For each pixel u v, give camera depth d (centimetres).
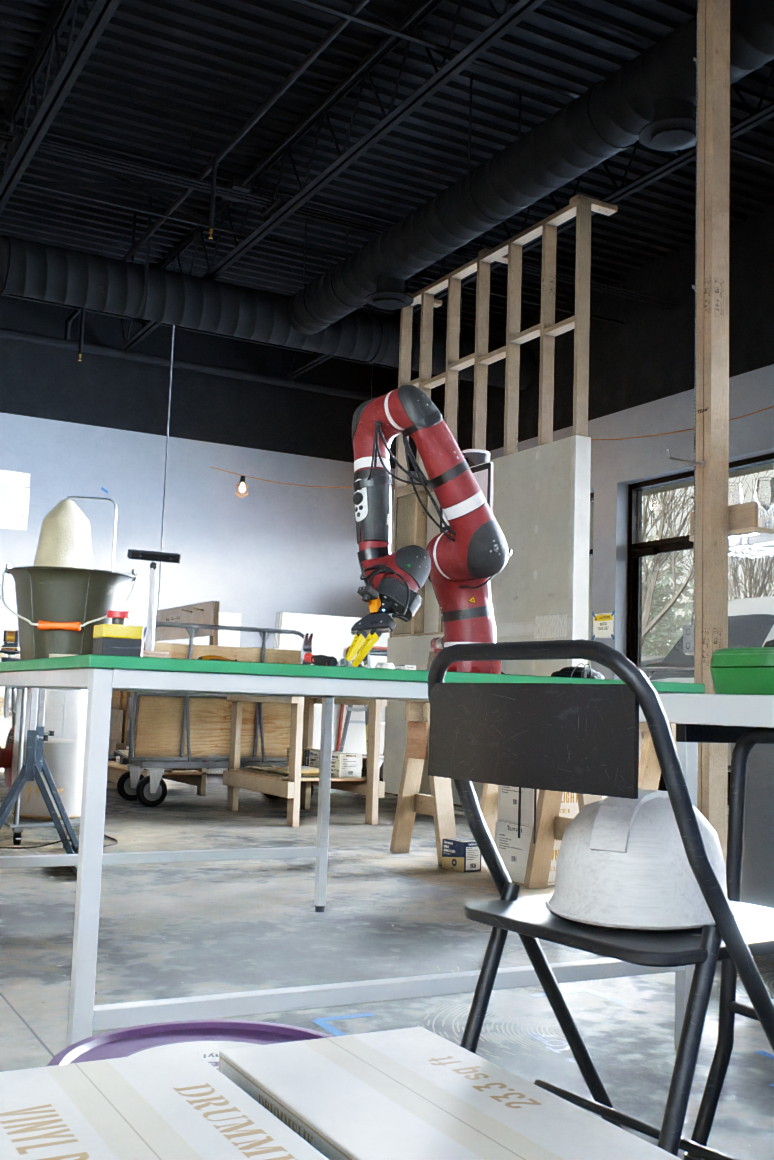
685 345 972.8
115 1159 72.3
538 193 682.2
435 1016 270.3
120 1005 188.9
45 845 538.9
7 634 778.5
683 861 138.5
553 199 832.5
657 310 1006.9
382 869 505.9
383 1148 75.5
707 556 425.7
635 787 124.0
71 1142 74.8
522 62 708.8
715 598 424.3
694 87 562.3
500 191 693.1
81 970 184.9
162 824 654.8
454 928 377.5
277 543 1250.2
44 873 464.3
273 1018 264.1
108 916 378.7
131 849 544.8
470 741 144.6
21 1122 78.0
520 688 137.0
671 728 469.5
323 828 401.7
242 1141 75.9
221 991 286.9
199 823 666.1
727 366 435.8
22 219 966.5
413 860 538.2
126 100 775.0
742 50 532.0
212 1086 86.5
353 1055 95.2
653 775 484.3
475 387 858.9
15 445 1124.7
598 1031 262.1
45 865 357.4
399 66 719.7
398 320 1012.2
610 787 126.0
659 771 485.4
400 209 928.7
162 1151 73.8
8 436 1122.1
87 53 618.1
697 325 439.5
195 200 926.2
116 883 445.5
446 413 892.3
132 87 750.8
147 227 899.8
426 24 675.9
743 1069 237.5
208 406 1223.6
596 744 127.9
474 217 724.1
